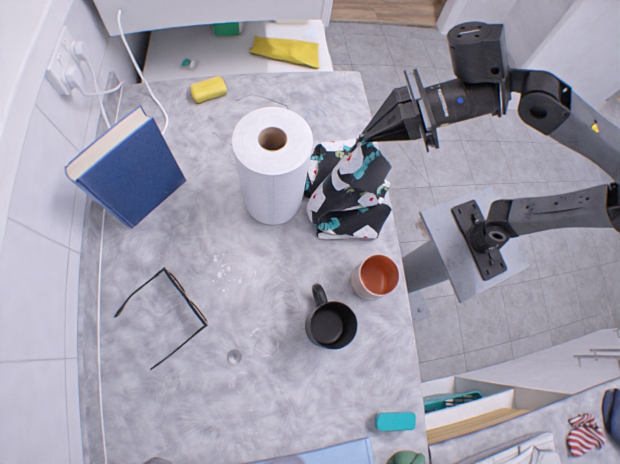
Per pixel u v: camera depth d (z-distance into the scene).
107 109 0.707
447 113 0.422
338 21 2.161
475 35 0.343
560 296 1.631
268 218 0.663
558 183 1.880
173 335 0.613
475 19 2.083
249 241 0.685
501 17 2.044
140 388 0.575
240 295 0.648
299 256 0.682
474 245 0.712
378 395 0.604
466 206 0.750
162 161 0.597
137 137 0.499
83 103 0.614
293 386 0.600
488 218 0.625
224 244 0.679
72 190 0.573
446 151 1.868
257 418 0.576
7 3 0.142
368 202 0.665
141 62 0.975
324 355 0.623
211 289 0.648
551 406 0.612
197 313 0.588
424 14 2.290
